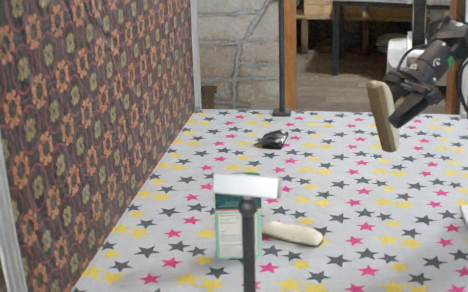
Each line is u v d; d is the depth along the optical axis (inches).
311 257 52.95
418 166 70.41
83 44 50.27
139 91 65.51
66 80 47.28
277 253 53.76
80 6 49.23
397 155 73.68
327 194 64.40
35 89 42.17
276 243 55.38
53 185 45.47
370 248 53.93
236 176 35.49
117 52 58.41
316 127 83.57
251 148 77.03
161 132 74.30
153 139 71.10
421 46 50.27
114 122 58.28
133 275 50.89
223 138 80.52
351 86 224.13
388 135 47.57
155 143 71.93
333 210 61.00
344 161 72.44
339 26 260.87
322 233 56.79
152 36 69.42
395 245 54.20
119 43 58.85
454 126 82.73
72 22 47.86
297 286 48.89
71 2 47.43
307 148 76.56
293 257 53.05
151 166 70.57
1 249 37.83
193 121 87.09
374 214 59.88
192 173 70.34
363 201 62.60
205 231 57.77
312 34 288.53
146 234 57.41
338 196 63.87
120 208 60.44
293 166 71.48
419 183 66.11
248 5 152.90
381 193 64.17
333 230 57.24
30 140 41.68
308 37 286.02
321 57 267.01
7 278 38.51
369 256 52.69
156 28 70.83
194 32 88.07
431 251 52.90
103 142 55.59
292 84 157.42
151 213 61.38
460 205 60.83
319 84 227.14
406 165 70.79
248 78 158.75
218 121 86.82
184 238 56.61
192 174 70.08
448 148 75.30
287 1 150.50
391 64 209.28
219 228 51.93
